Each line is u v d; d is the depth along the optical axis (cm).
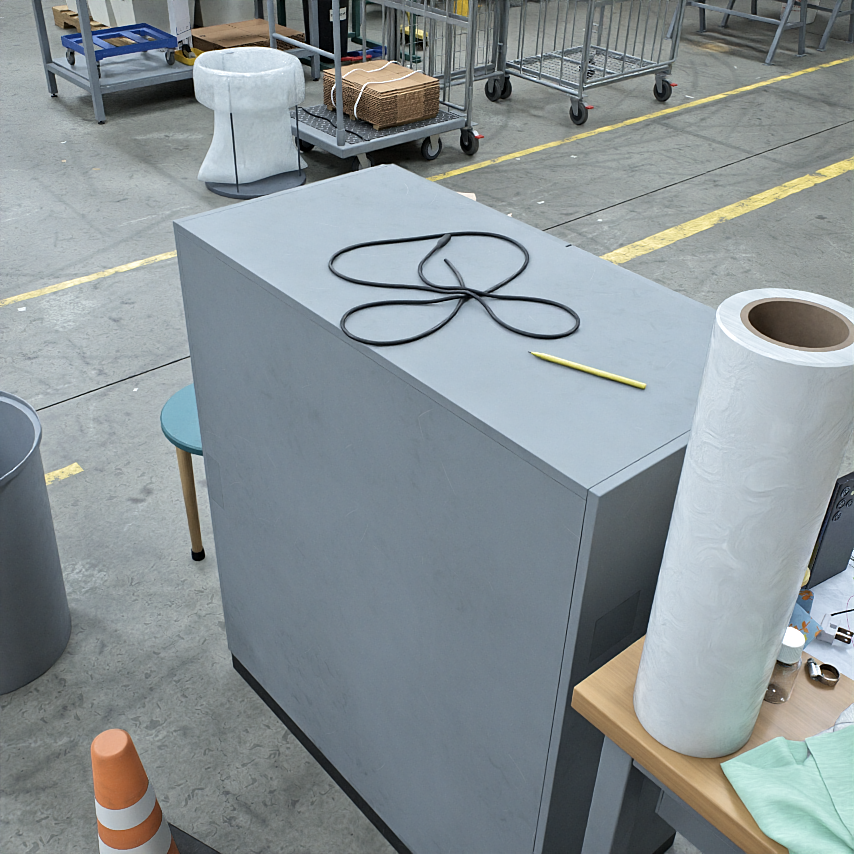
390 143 463.2
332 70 487.0
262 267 147.2
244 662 213.2
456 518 127.3
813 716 102.5
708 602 86.8
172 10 553.6
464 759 150.1
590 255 154.4
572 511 108.7
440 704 149.6
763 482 78.2
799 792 91.6
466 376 123.4
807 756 97.9
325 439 147.2
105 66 545.1
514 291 142.9
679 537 87.3
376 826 189.4
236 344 158.9
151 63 552.4
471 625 134.1
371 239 156.5
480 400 119.0
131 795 152.7
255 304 148.8
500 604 126.7
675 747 98.0
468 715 144.0
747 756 97.9
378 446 136.0
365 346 129.2
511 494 116.2
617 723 101.2
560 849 146.6
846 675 107.1
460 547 129.1
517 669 129.2
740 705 93.5
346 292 141.3
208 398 175.8
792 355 72.6
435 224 162.0
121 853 157.7
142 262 390.0
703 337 133.2
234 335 158.3
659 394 121.1
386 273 146.6
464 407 117.6
